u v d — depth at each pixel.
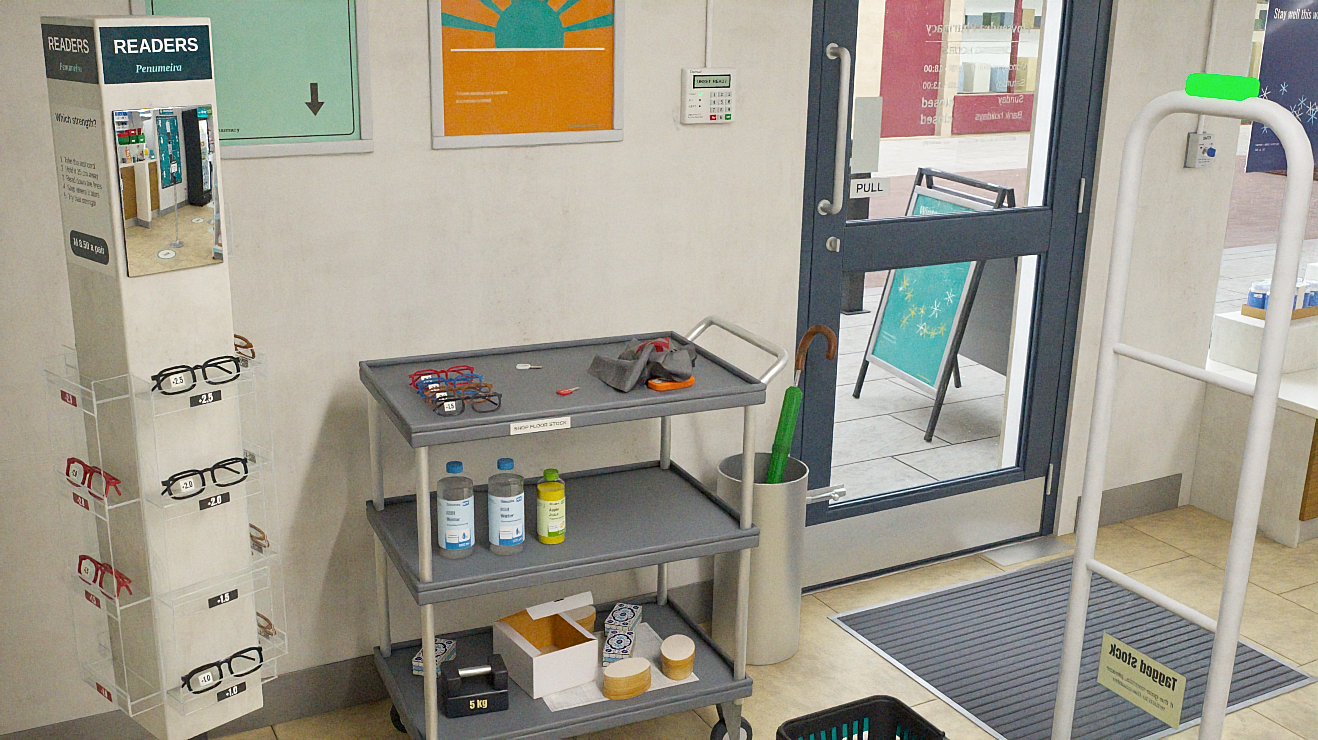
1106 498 4.206
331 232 2.787
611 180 3.070
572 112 2.973
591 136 3.002
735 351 3.368
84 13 2.450
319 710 3.064
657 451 3.335
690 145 3.146
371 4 2.700
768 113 3.226
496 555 2.622
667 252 3.194
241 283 2.725
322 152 2.720
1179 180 3.990
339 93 2.713
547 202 3.007
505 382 2.676
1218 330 4.412
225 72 2.595
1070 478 4.110
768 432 3.489
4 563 2.644
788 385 3.479
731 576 3.287
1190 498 4.420
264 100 2.645
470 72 2.835
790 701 3.163
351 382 2.897
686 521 2.806
